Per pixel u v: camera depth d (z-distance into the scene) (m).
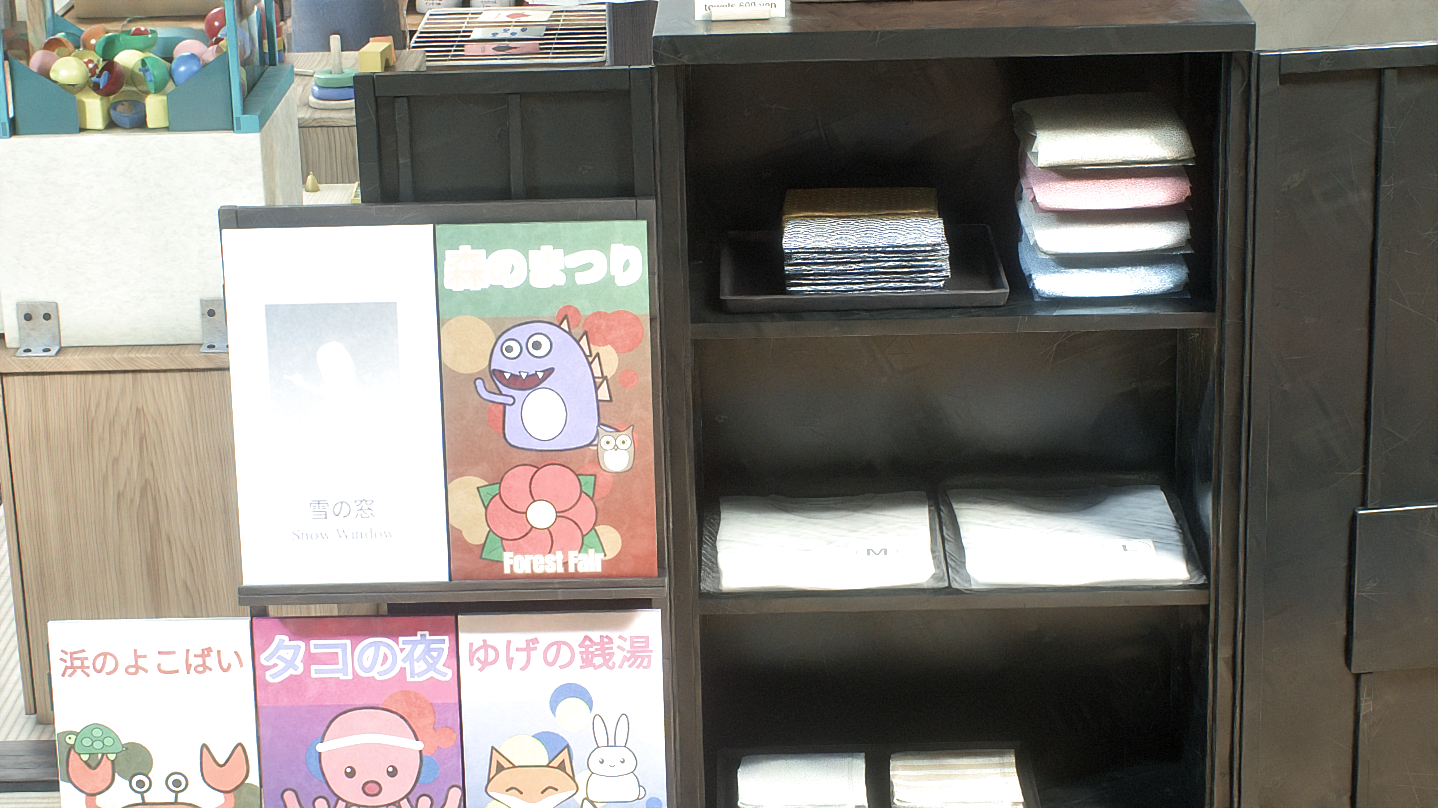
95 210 3.867
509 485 3.154
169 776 3.268
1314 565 3.264
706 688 3.646
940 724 3.704
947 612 3.660
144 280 3.894
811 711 3.701
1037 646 3.672
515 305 3.114
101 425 3.922
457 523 3.163
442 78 3.084
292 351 3.127
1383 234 3.151
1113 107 3.307
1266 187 3.113
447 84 3.086
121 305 3.904
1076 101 3.335
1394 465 3.243
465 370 3.129
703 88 3.471
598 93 3.105
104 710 3.253
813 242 3.243
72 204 3.865
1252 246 3.135
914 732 3.708
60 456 3.935
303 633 3.232
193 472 3.940
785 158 3.494
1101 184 3.229
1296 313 3.175
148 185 3.856
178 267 3.888
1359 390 3.211
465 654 3.234
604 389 3.131
